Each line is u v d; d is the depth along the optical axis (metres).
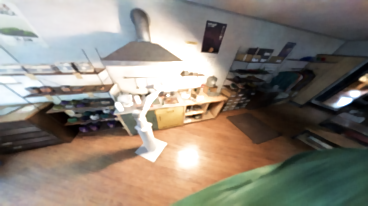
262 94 2.411
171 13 1.162
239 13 1.377
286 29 1.823
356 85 2.666
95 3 0.939
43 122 1.264
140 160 1.416
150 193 1.107
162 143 1.676
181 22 1.253
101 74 1.384
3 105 1.260
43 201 1.000
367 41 2.450
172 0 1.088
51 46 1.046
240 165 1.446
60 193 1.060
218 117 2.447
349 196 0.521
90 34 1.074
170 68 1.634
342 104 2.915
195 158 1.494
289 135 2.055
